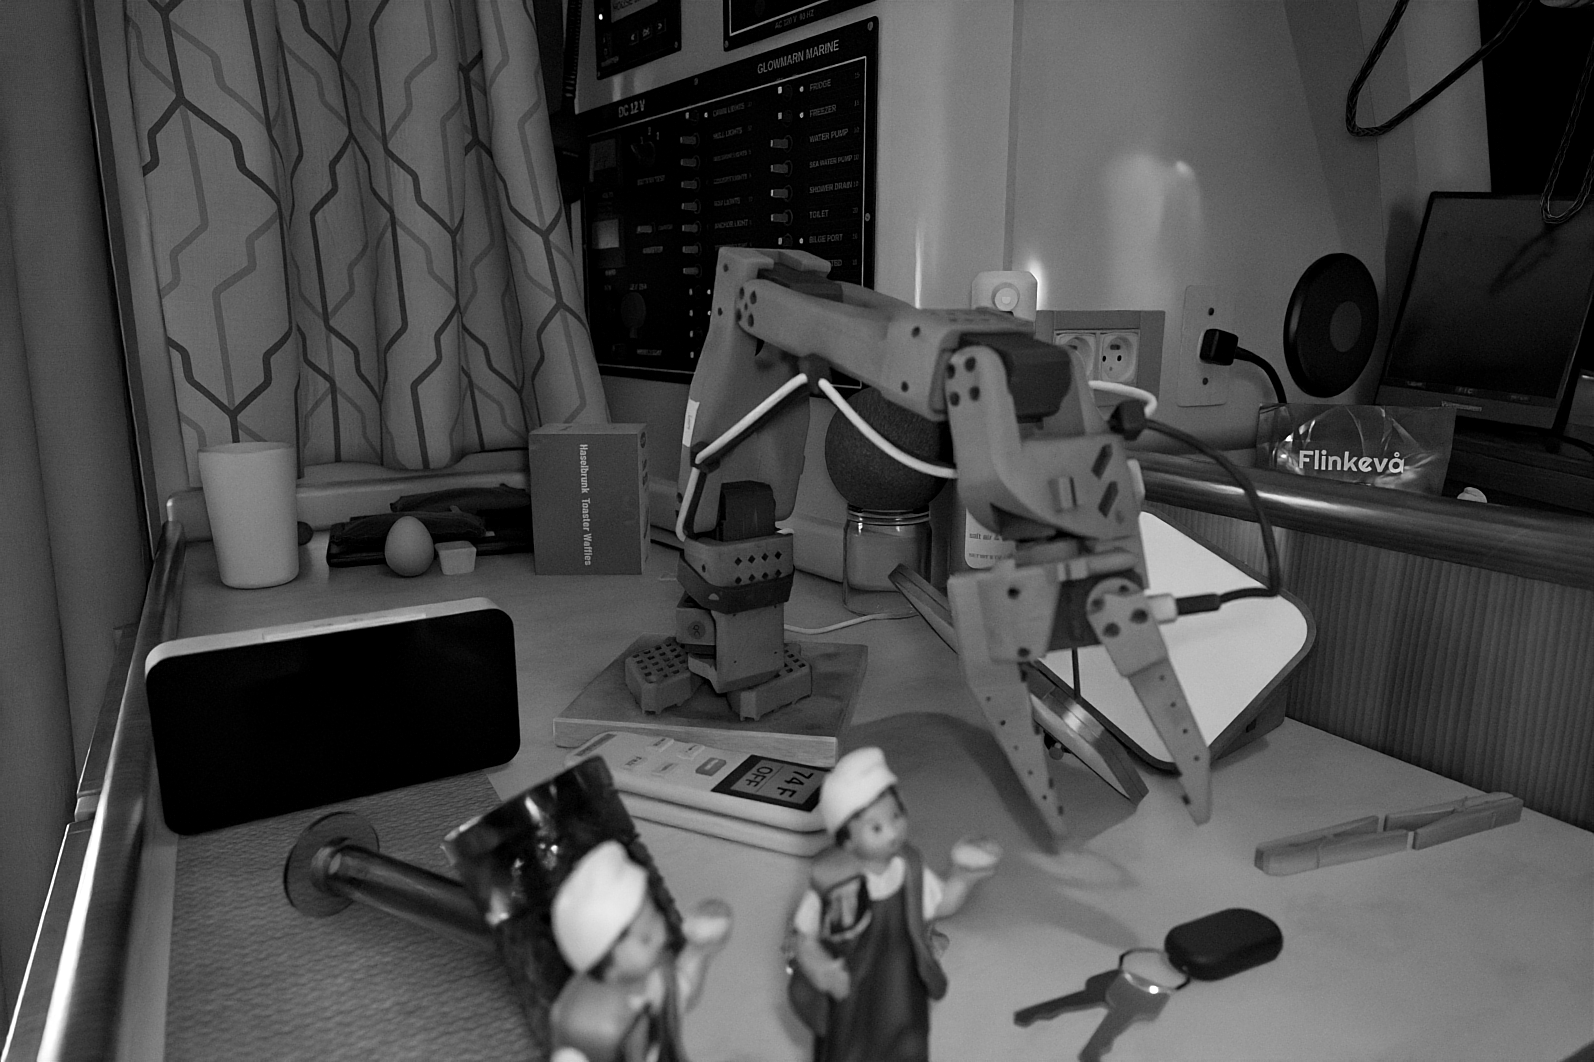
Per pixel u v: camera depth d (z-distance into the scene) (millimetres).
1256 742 573
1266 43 938
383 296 1035
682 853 455
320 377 1077
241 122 899
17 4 798
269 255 930
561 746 565
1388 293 1113
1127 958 382
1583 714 477
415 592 876
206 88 885
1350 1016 351
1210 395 985
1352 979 370
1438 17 1026
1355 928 401
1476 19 1043
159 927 401
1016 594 353
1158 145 897
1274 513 598
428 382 1041
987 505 358
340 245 1068
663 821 479
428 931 394
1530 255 985
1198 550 576
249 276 919
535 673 681
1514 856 453
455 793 506
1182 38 888
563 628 777
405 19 963
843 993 267
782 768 490
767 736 542
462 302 1124
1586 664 474
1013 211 837
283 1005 352
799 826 448
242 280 915
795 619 800
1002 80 820
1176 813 492
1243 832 474
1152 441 963
